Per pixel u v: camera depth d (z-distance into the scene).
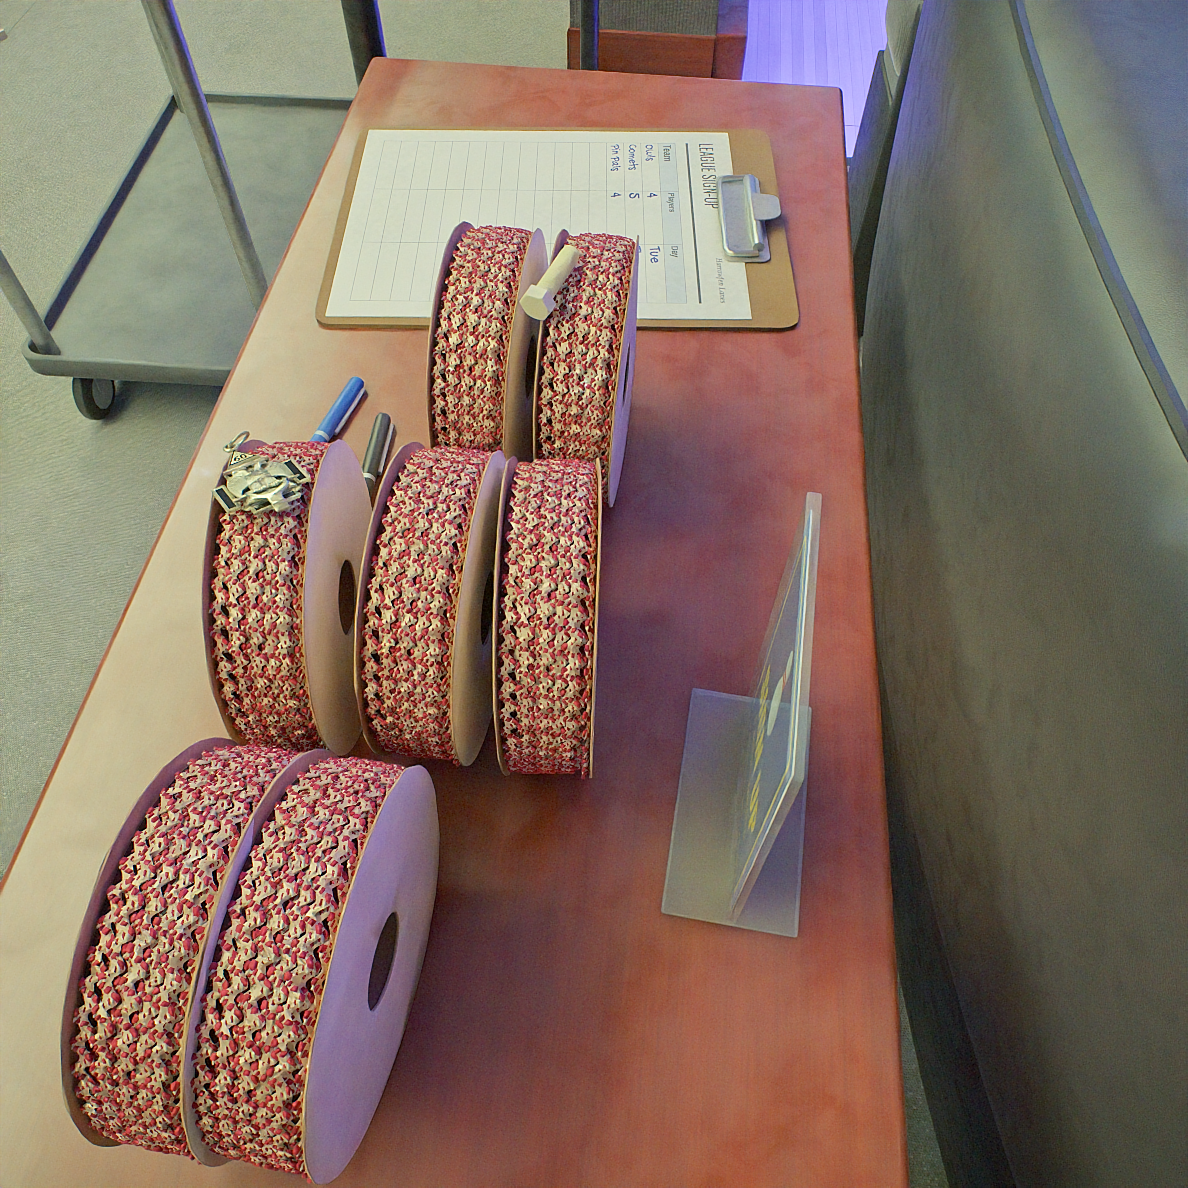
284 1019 0.280
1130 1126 0.443
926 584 0.660
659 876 0.435
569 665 0.363
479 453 0.416
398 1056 0.393
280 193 1.745
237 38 2.313
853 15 2.381
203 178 1.769
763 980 0.410
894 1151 0.376
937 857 0.672
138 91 2.182
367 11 0.962
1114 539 0.414
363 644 0.372
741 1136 0.378
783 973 0.412
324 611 0.394
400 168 0.727
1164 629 0.384
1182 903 0.383
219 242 1.667
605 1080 0.389
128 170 1.746
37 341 1.475
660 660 0.497
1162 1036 0.407
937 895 0.681
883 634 0.794
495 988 0.408
